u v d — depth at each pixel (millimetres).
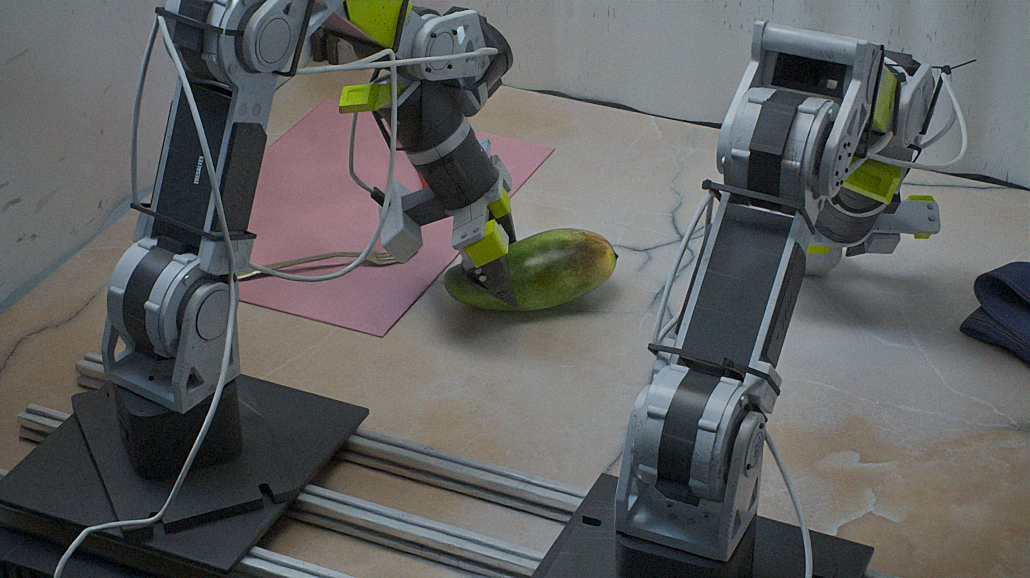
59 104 1694
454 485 1465
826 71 1421
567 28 1968
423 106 1557
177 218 1388
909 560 1399
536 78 2010
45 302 1692
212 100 1366
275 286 1705
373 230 1782
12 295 2681
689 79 1934
